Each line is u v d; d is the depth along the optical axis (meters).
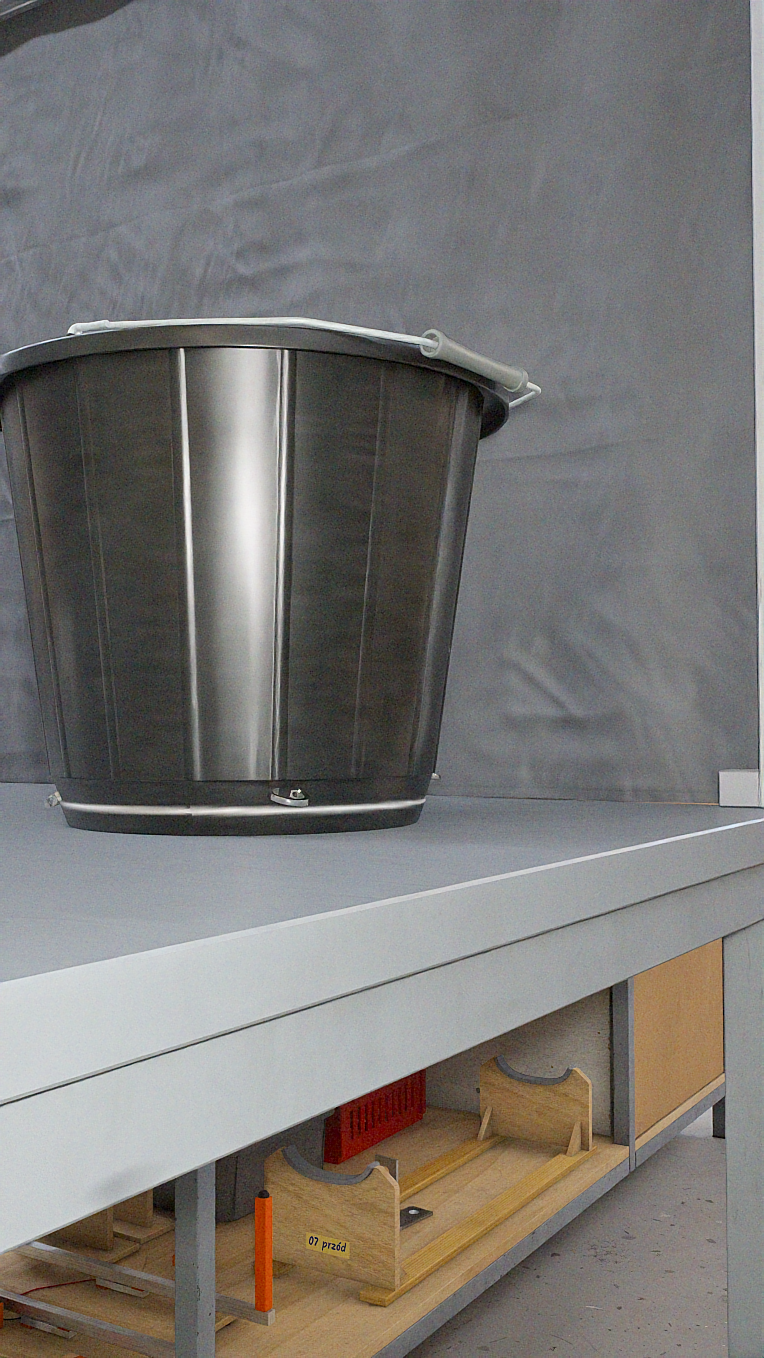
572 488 1.072
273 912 0.433
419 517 0.752
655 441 1.026
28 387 0.745
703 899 0.776
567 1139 2.296
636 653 1.028
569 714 1.070
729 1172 0.926
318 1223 1.781
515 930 0.546
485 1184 2.148
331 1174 1.783
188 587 0.707
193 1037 0.374
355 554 0.725
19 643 1.402
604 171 1.057
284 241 1.231
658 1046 2.487
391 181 1.167
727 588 1.000
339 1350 1.581
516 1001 0.568
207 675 0.712
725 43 1.010
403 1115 2.441
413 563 0.753
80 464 0.722
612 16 1.056
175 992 0.368
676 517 1.019
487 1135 2.355
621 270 1.045
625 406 1.039
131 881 0.520
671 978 2.556
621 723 1.033
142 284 1.316
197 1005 0.376
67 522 0.734
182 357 0.695
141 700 0.721
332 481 0.713
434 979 0.509
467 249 1.120
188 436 0.699
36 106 1.407
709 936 0.784
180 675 0.713
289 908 0.443
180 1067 0.384
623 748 1.032
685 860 0.722
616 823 0.809
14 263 1.424
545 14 1.094
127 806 0.737
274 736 0.718
